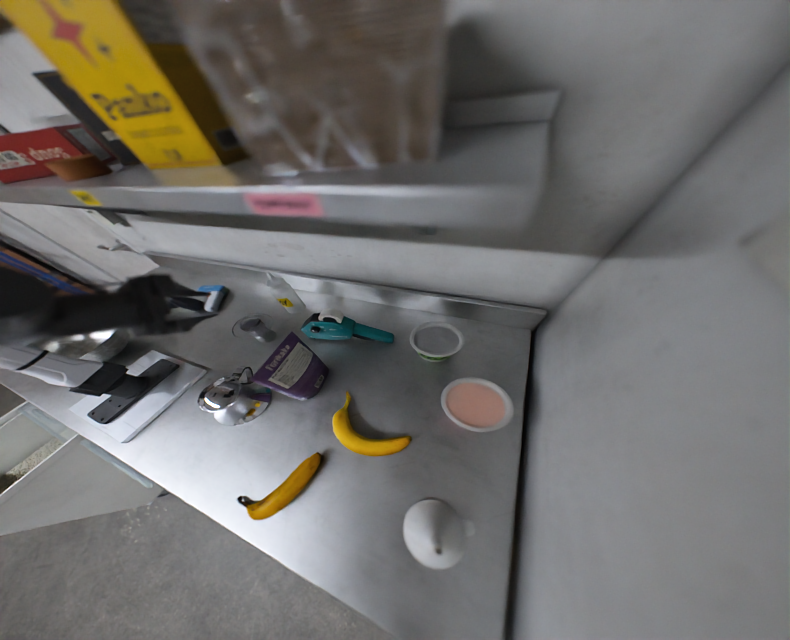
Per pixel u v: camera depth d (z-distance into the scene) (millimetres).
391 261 597
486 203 150
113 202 299
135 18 198
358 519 383
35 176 391
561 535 279
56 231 1269
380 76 161
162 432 524
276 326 729
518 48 248
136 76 229
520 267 486
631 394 249
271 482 434
